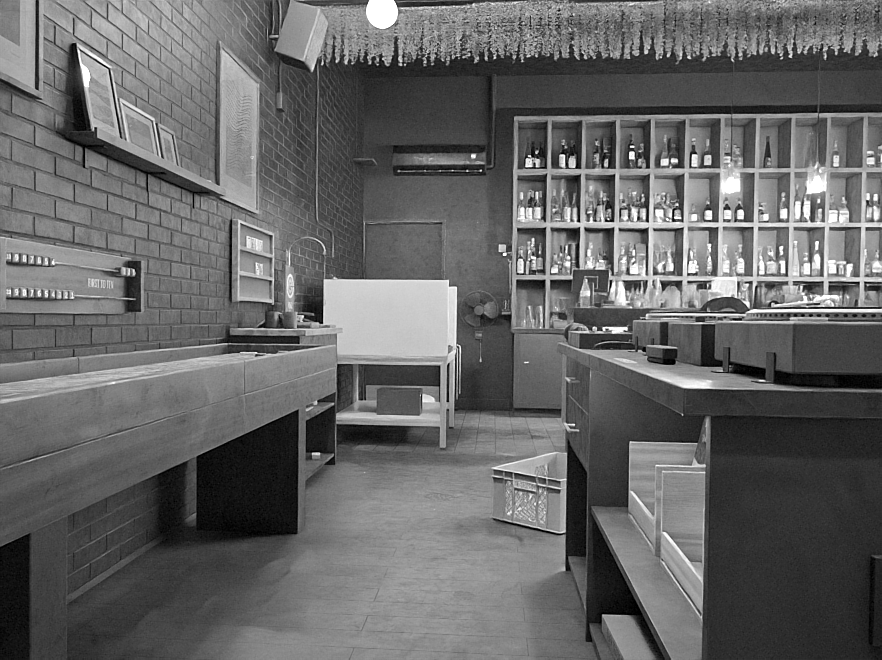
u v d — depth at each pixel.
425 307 5.379
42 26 2.245
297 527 3.276
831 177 7.401
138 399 1.659
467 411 7.684
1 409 1.197
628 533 1.924
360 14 5.048
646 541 1.832
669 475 1.665
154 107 3.041
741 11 4.831
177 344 3.287
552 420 7.071
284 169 4.918
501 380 7.796
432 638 2.225
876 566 0.950
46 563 1.421
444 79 7.785
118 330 2.767
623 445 2.192
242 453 3.290
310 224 5.641
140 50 2.912
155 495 3.090
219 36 3.740
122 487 1.593
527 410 7.272
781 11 4.799
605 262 7.540
